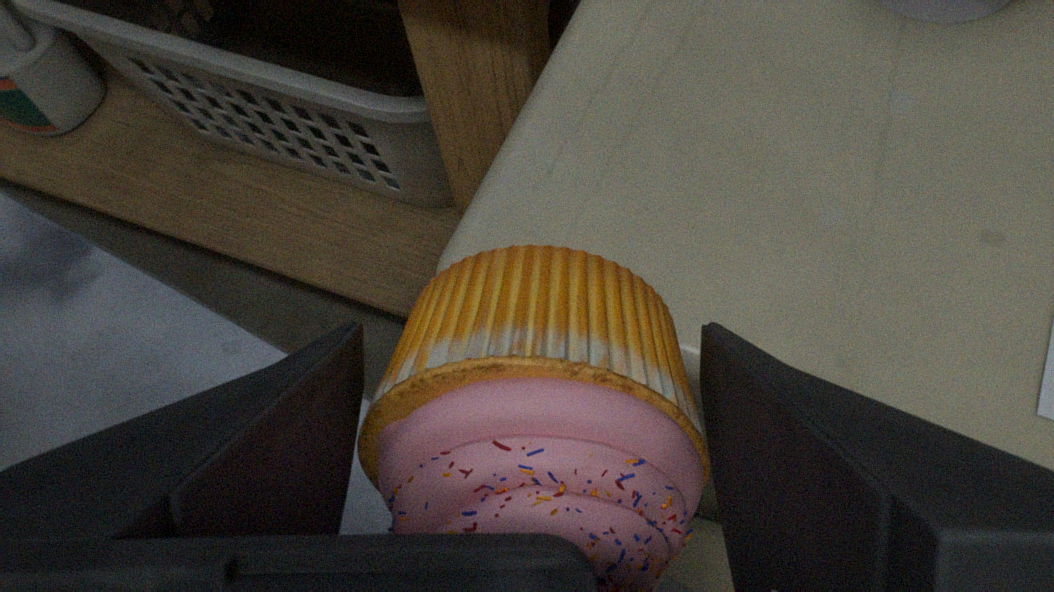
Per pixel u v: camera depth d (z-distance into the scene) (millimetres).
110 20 900
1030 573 76
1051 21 277
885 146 259
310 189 1116
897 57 275
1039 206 246
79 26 905
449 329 144
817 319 233
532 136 270
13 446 244
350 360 141
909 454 92
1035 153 254
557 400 129
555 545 72
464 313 145
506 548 71
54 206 1418
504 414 129
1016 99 264
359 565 70
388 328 1268
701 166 260
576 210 256
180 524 83
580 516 125
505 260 154
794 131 264
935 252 241
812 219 249
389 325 1271
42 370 254
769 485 115
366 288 1038
